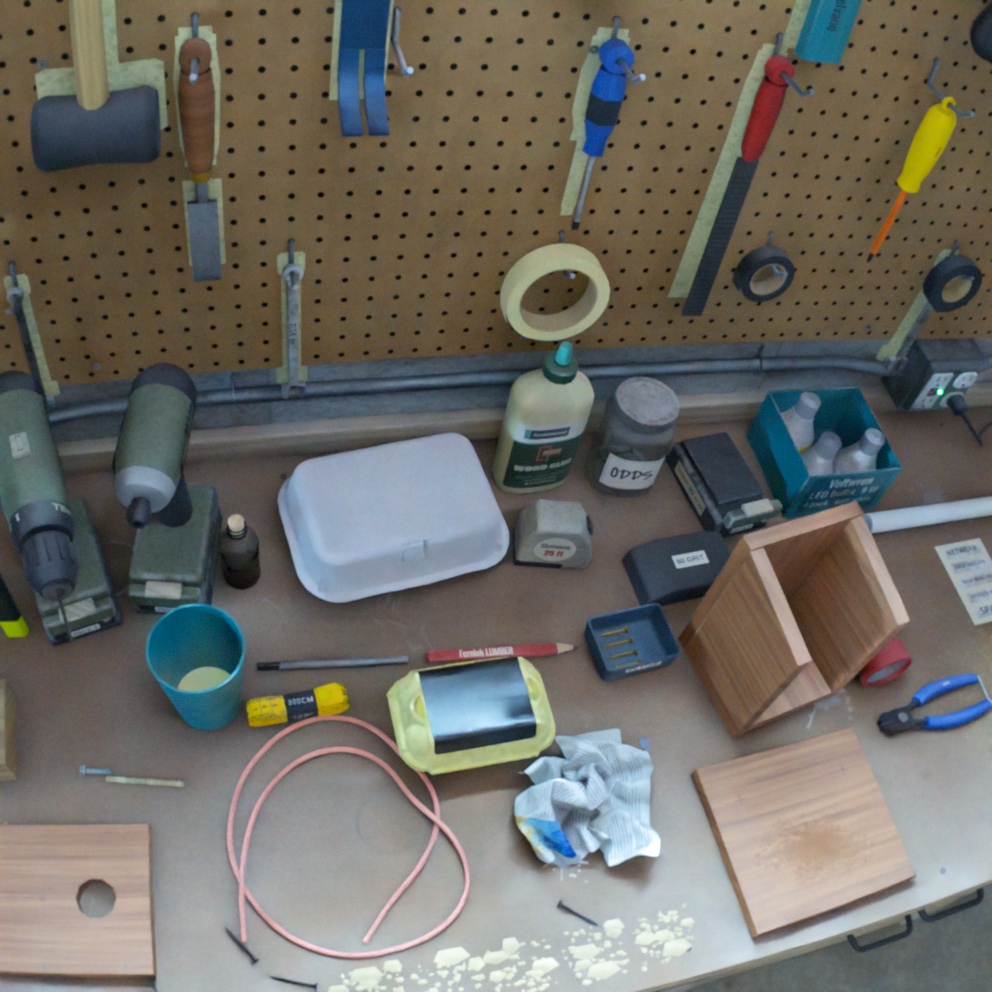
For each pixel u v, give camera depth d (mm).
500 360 1078
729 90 806
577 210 854
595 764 882
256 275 868
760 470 1197
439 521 954
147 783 848
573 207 885
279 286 886
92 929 749
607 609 1044
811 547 931
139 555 917
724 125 838
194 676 906
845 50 787
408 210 847
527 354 1079
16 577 950
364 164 795
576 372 983
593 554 1083
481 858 865
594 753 890
